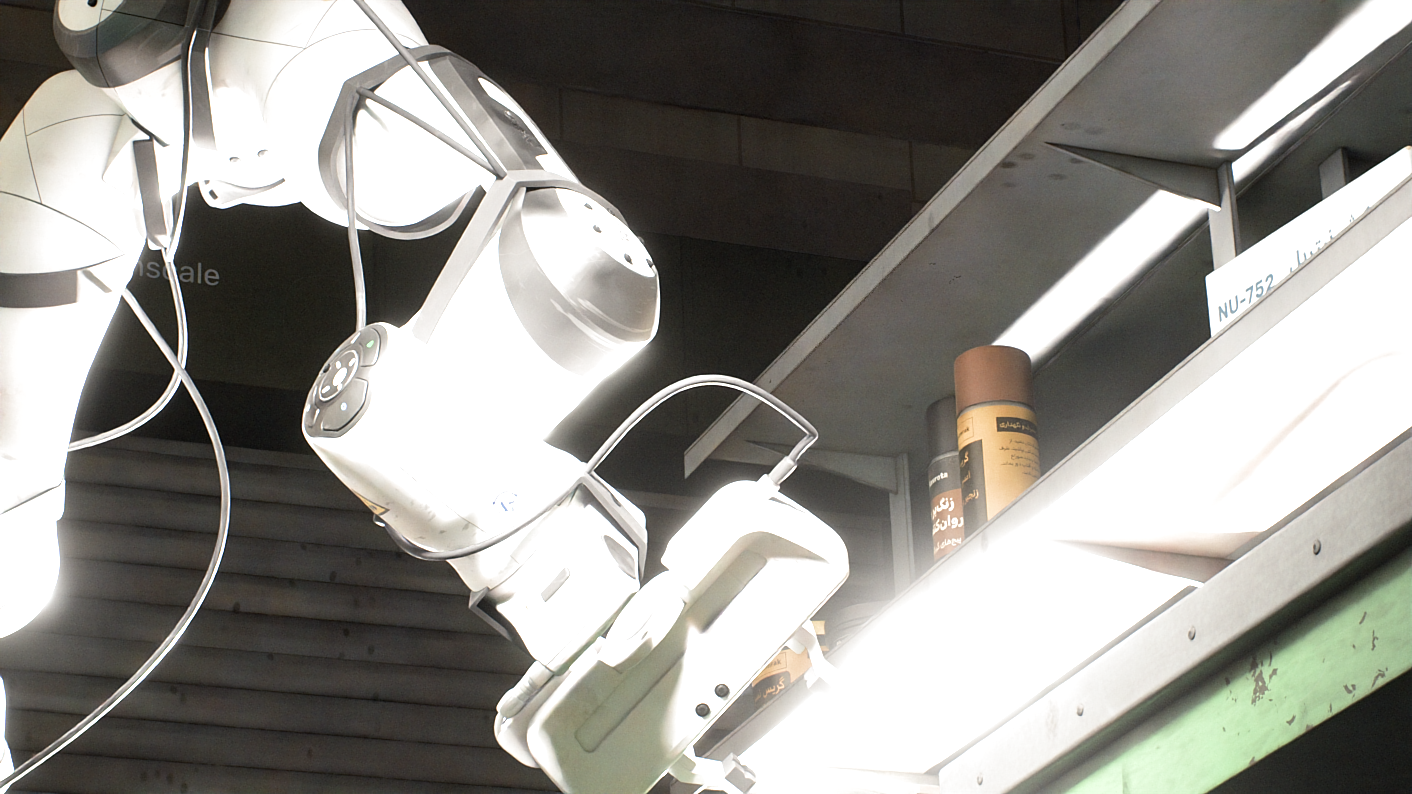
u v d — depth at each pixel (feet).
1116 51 9.267
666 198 25.270
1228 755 5.314
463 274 6.499
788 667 10.760
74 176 7.505
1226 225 9.809
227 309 22.283
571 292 6.382
